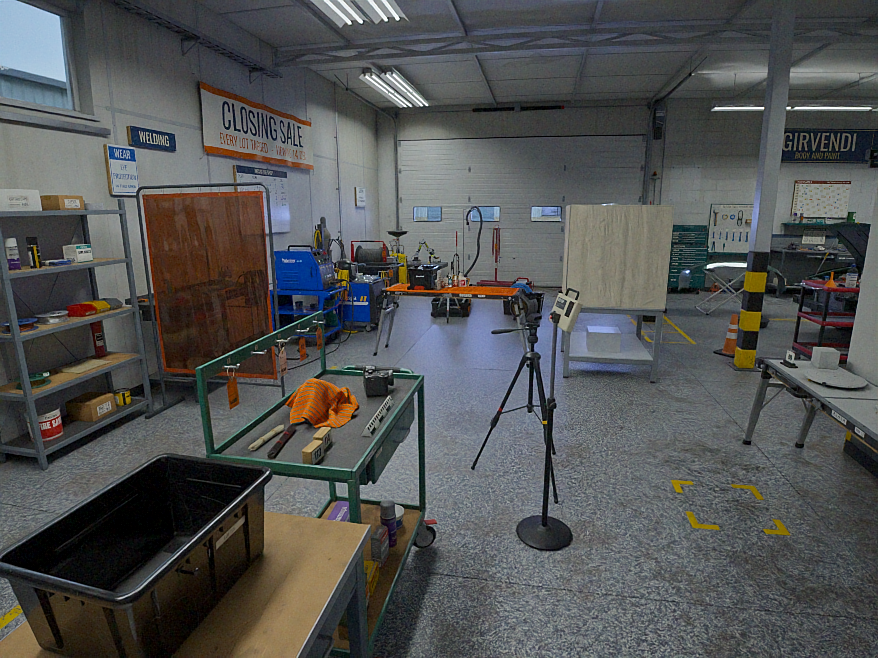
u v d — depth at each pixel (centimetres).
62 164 353.6
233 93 553.8
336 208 856.7
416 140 1032.9
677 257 939.3
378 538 192.6
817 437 347.0
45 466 306.3
